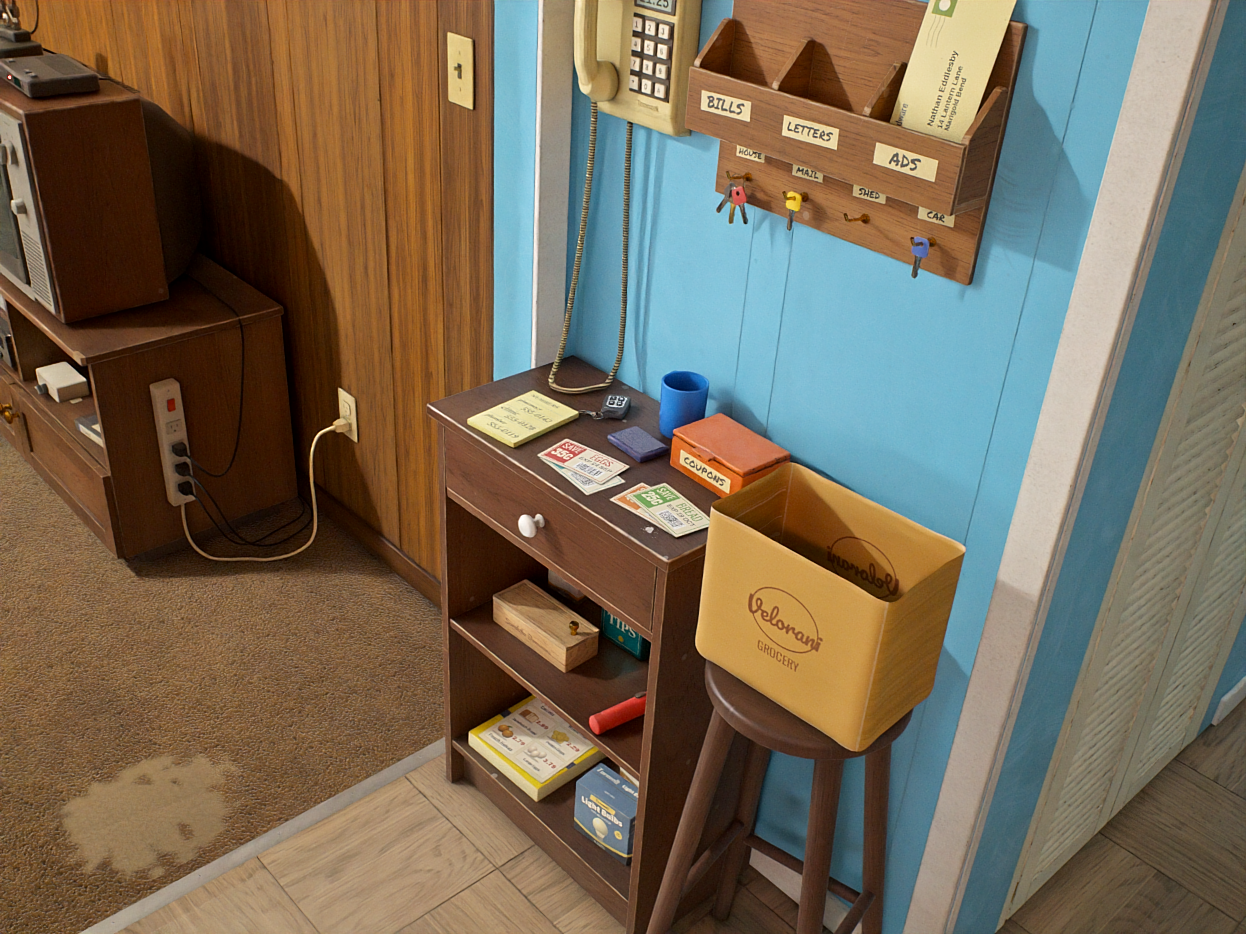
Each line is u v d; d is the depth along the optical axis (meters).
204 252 3.112
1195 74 1.203
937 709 1.729
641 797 1.813
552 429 1.843
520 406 1.883
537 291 1.952
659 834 1.881
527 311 1.986
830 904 2.032
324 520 3.029
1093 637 1.748
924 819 1.819
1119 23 1.242
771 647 1.466
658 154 1.791
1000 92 1.329
